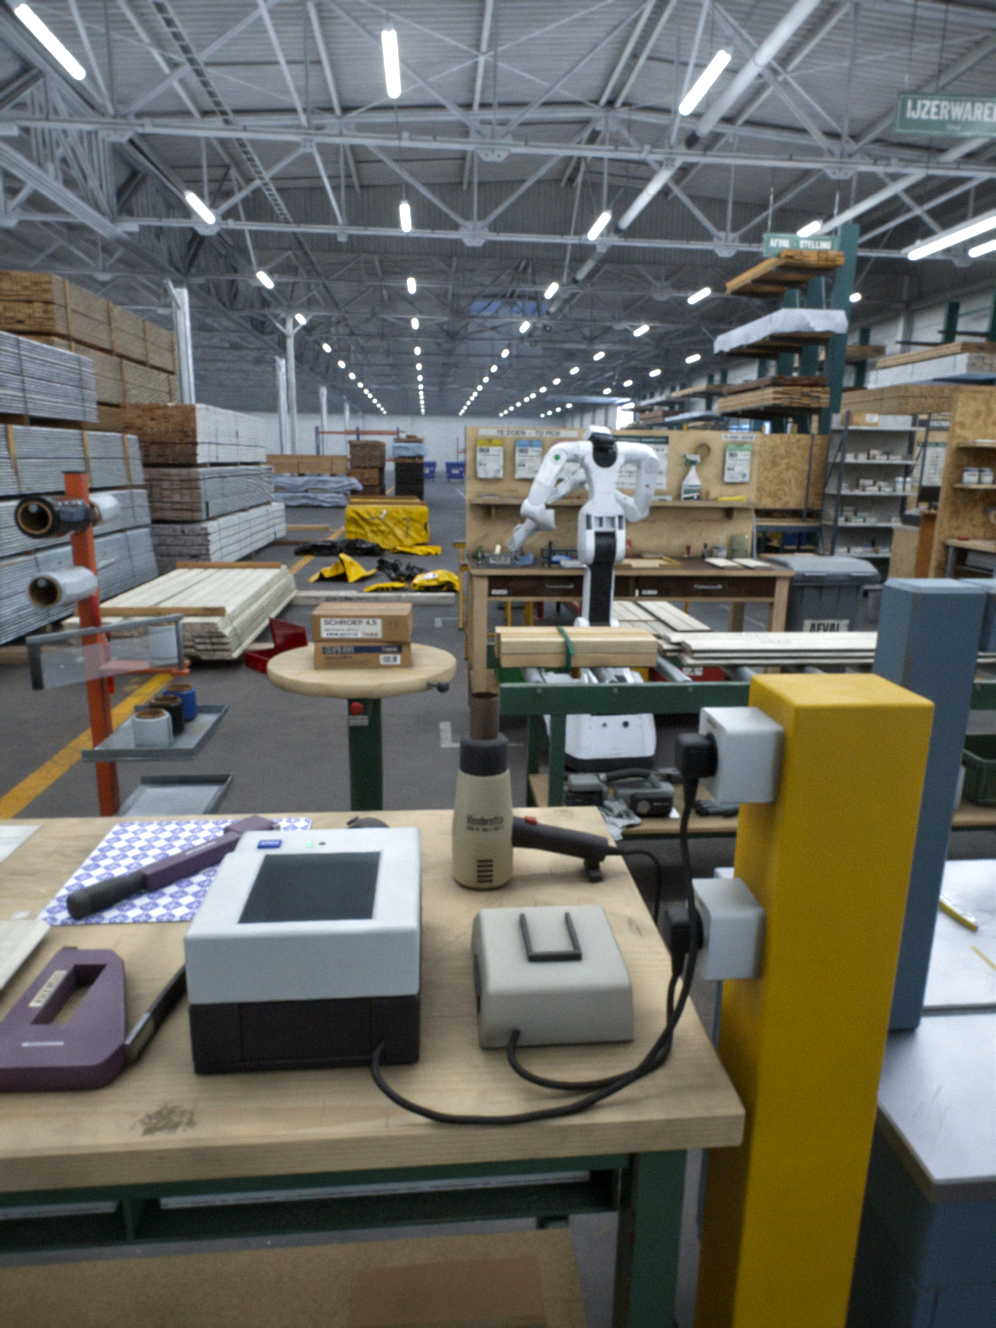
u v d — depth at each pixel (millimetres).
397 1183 819
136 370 12032
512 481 4750
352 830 941
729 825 2702
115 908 1009
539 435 4703
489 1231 1599
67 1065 716
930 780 891
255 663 5741
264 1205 816
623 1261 808
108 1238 779
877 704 679
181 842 1184
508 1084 738
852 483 9461
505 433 4683
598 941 836
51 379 7022
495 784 1043
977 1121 837
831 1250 813
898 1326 844
